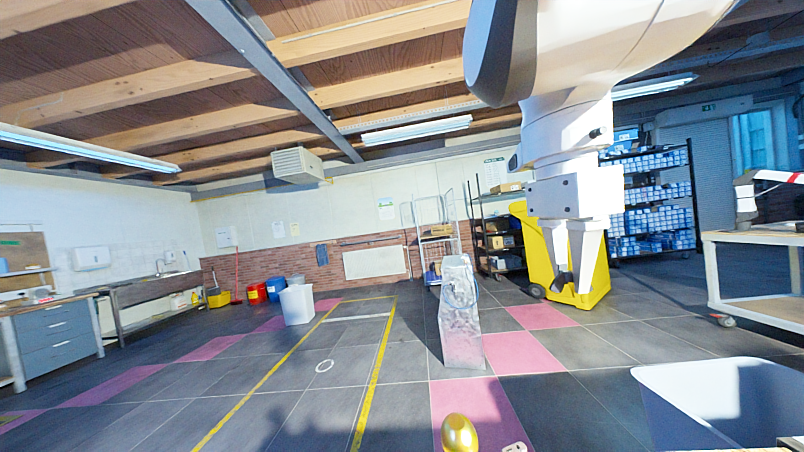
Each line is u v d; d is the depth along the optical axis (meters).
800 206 3.353
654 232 2.937
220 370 1.910
